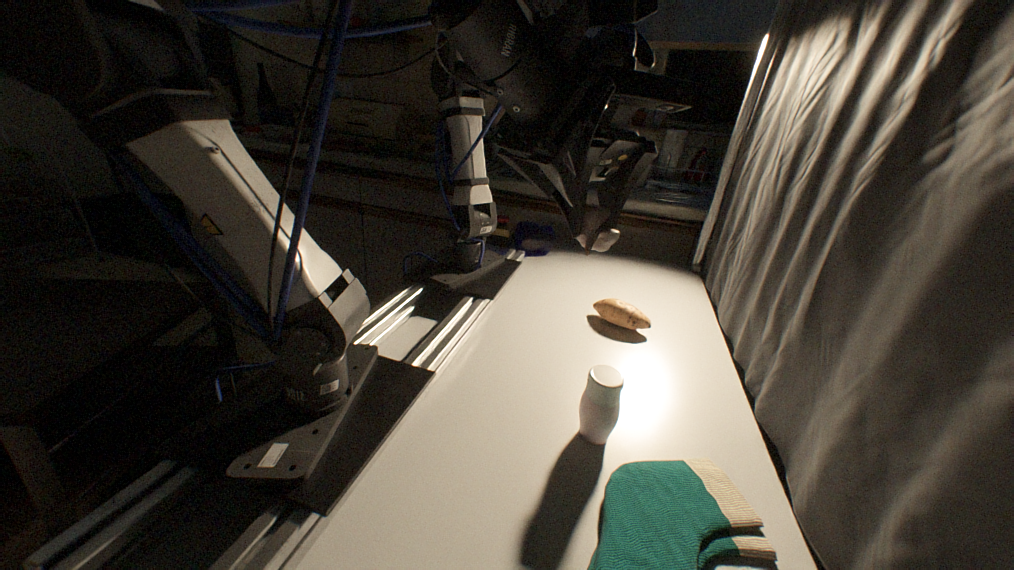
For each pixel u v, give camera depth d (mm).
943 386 302
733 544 388
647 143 452
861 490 357
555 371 606
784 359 511
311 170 293
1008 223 281
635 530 380
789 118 682
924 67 393
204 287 1412
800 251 534
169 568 345
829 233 482
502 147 370
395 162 1483
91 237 2385
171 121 301
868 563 336
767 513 429
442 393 542
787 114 702
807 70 661
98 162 2605
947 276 310
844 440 378
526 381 579
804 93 643
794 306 527
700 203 1262
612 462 464
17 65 278
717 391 600
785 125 694
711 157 1565
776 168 678
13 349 1076
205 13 292
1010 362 262
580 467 453
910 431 321
